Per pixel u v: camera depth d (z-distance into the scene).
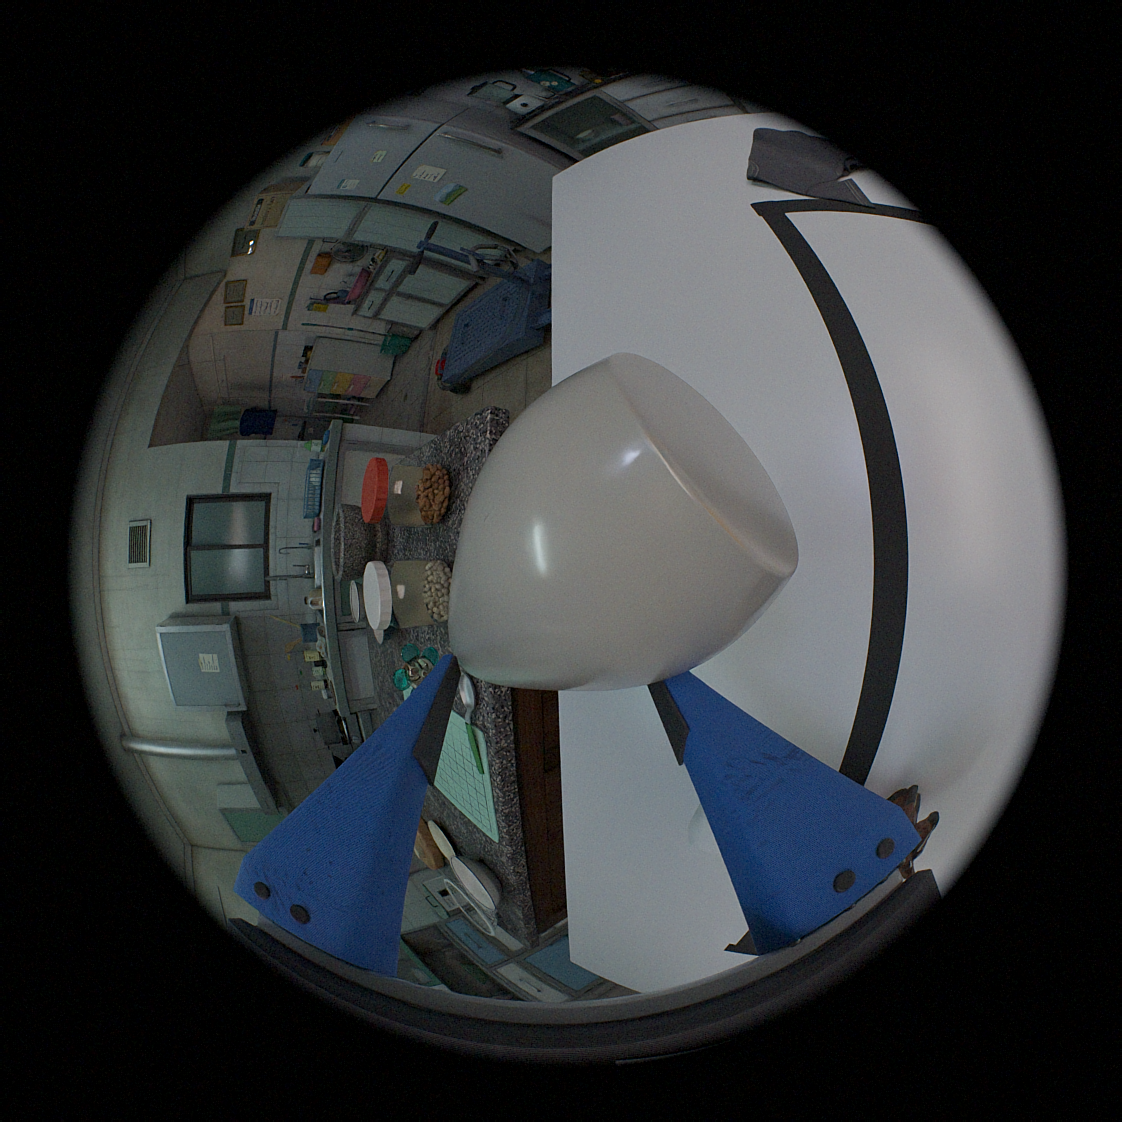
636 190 0.233
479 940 0.943
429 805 0.628
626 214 0.252
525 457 0.053
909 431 0.126
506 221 1.158
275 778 1.512
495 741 0.403
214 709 1.081
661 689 0.088
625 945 0.276
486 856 0.466
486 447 0.390
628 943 0.273
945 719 0.100
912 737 0.120
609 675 0.062
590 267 0.298
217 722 1.248
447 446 0.458
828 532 0.179
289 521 1.781
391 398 3.202
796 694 0.193
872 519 0.156
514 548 0.055
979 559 0.090
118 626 0.540
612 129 0.509
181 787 0.713
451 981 0.664
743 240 0.175
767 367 0.194
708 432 0.060
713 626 0.051
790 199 0.115
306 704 1.827
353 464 1.626
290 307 1.815
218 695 1.129
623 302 0.274
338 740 1.645
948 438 0.101
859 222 0.073
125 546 0.651
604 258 0.283
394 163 0.468
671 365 0.249
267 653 1.648
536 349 1.555
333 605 1.555
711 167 0.152
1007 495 0.060
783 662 0.201
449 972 0.751
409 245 1.364
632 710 0.289
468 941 0.918
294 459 1.764
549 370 1.493
